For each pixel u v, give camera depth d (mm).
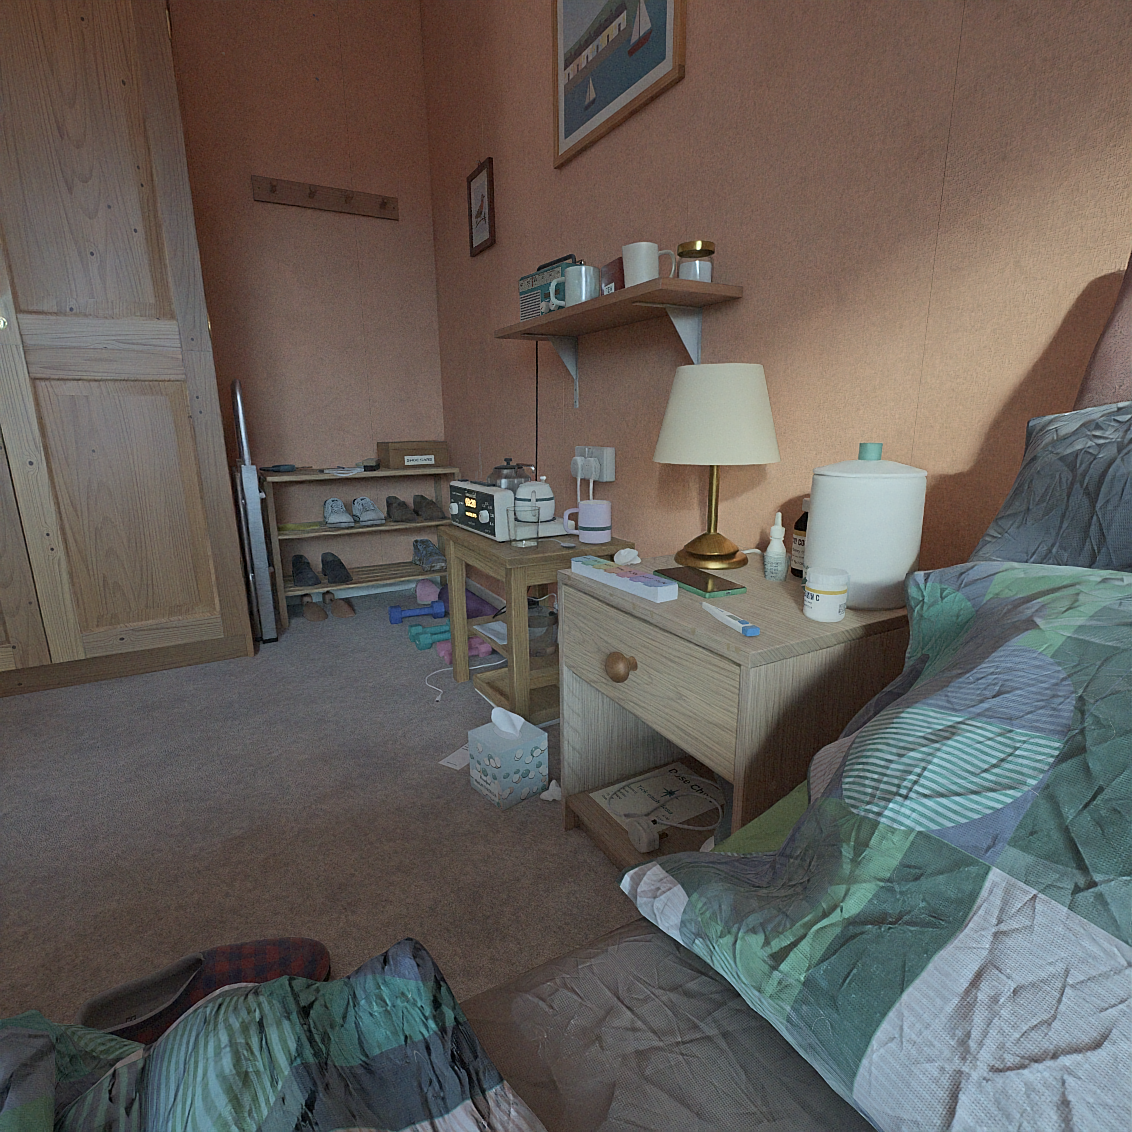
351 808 1216
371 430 2598
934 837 348
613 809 1089
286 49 2203
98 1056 390
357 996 345
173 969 796
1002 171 767
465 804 1225
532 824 1163
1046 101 720
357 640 2147
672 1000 393
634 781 1163
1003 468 806
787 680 705
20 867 1064
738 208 1138
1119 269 682
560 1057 358
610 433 1596
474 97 2059
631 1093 339
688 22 1190
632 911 955
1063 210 719
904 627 798
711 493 1056
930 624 562
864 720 544
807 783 540
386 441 2637
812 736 749
